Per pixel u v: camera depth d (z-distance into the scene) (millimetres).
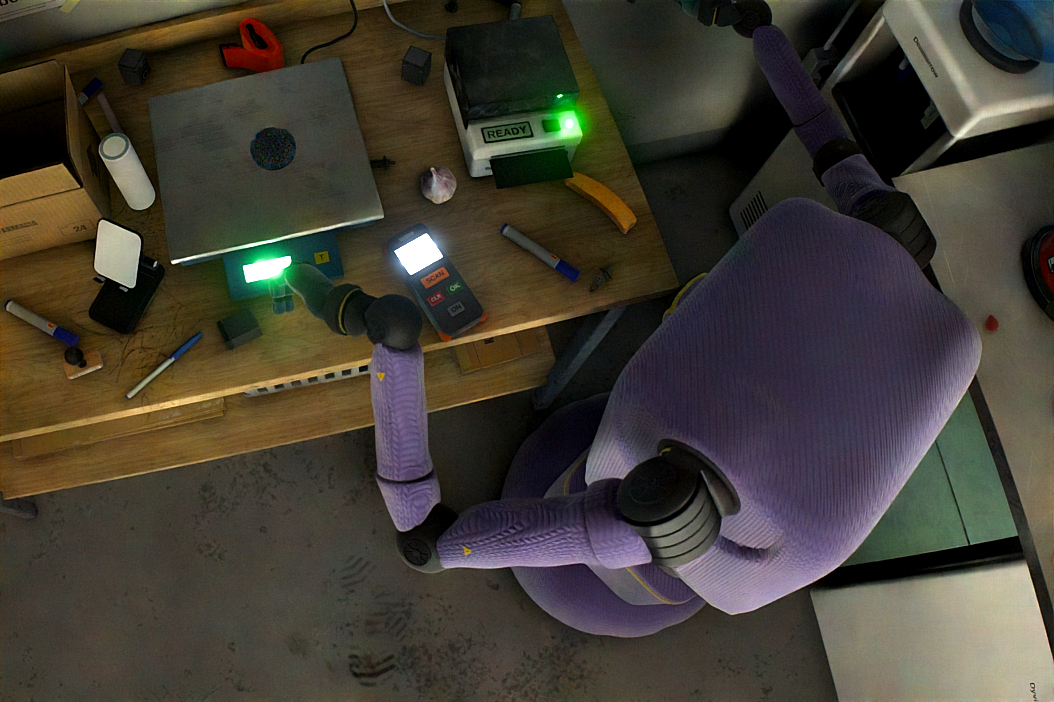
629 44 1727
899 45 1478
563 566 1735
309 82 1320
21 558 1977
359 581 1922
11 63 1369
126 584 1945
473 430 2039
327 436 2055
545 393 1894
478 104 1196
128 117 1382
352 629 1881
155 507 2011
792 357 890
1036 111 1227
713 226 2202
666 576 1456
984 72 1224
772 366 889
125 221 1309
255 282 1231
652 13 1635
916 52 1314
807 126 1264
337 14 1437
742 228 2131
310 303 1066
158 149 1290
